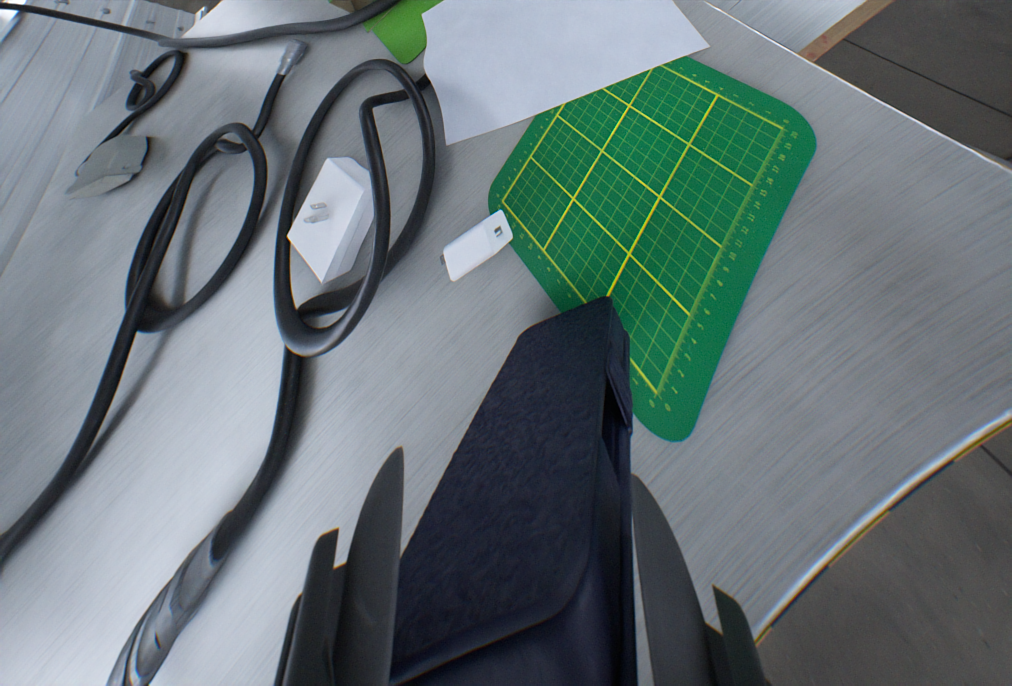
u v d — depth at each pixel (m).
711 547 0.179
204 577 0.257
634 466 0.197
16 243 0.703
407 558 0.120
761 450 0.182
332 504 0.253
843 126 0.216
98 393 0.364
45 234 0.606
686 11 0.287
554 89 0.305
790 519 0.174
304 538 0.253
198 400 0.335
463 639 0.093
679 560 0.094
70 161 0.705
